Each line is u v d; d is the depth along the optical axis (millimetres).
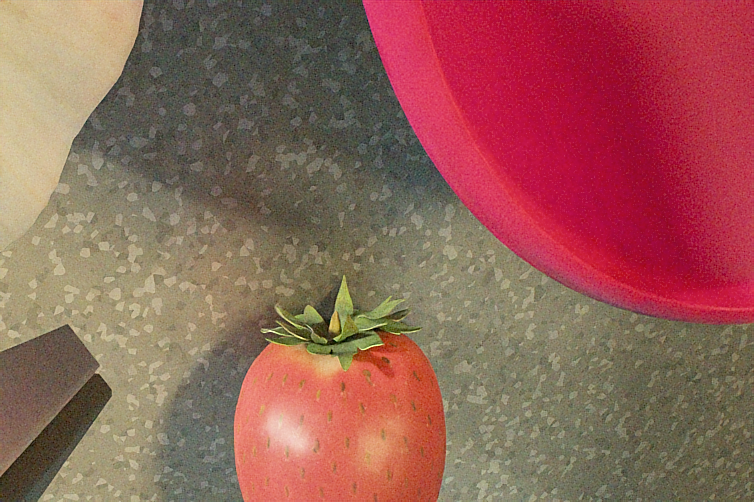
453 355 168
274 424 147
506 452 180
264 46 139
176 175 147
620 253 94
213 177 148
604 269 92
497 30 106
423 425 146
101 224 150
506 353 169
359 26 139
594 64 110
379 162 149
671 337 171
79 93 92
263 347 163
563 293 164
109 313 157
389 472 144
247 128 145
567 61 109
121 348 160
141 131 143
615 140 104
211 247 153
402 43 79
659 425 181
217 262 155
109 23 90
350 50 140
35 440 103
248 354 163
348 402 144
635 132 106
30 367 106
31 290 154
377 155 149
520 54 106
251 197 150
